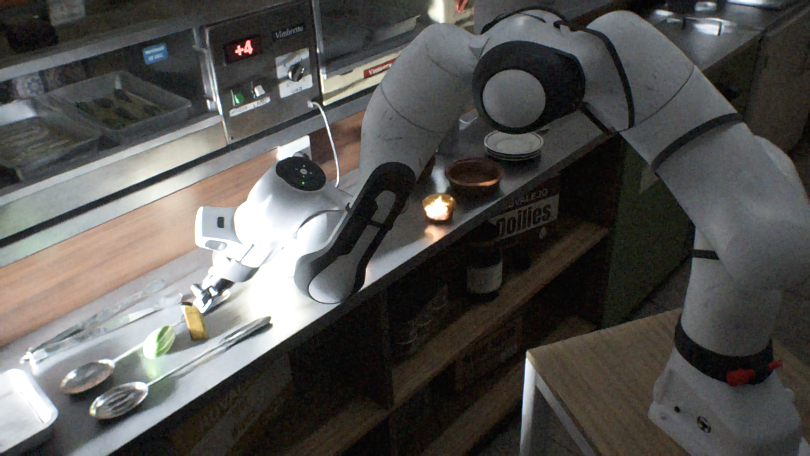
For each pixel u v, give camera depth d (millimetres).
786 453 893
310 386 1636
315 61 1531
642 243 2384
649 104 753
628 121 758
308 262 945
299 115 1552
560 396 1034
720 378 901
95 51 1171
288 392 1565
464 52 811
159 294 1330
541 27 781
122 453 1024
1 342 1217
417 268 1837
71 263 1263
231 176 1461
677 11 2770
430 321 1748
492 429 2101
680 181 792
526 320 2391
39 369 1166
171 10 1397
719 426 903
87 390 1107
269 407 1506
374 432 1648
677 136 762
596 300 2305
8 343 1227
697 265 903
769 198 742
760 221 733
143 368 1157
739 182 754
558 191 2039
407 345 1688
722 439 905
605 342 1128
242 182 1488
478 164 1675
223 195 1463
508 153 1691
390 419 1578
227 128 1420
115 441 1027
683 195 800
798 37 2846
